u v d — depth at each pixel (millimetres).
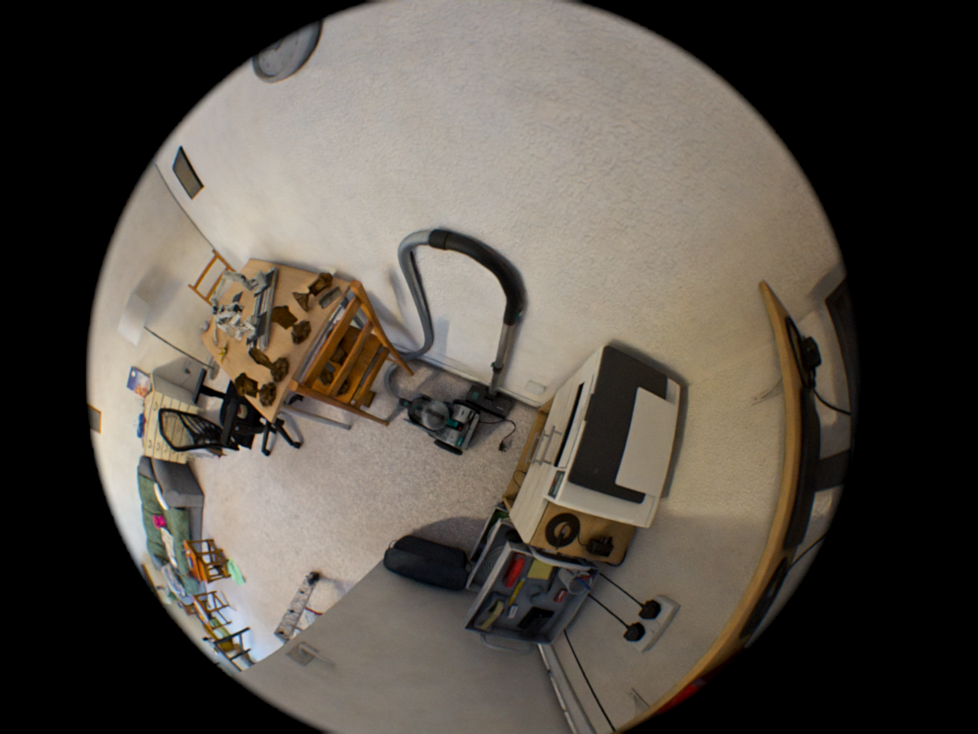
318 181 422
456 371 1479
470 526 1237
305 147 302
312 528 1188
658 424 484
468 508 1275
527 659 414
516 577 550
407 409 1474
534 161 277
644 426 485
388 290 898
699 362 472
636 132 150
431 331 1078
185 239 754
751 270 190
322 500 1263
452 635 548
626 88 90
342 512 1245
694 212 202
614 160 213
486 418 1452
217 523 1057
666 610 211
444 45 89
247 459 1320
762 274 173
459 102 202
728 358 386
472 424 1251
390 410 1472
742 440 290
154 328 713
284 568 1034
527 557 612
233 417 765
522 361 999
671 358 532
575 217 347
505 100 184
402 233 562
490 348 1016
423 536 1213
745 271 203
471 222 458
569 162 253
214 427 904
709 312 336
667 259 313
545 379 1064
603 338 623
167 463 847
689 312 375
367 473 1338
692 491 397
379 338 1054
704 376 500
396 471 1347
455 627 607
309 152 320
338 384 822
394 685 214
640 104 103
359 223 567
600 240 364
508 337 758
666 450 461
